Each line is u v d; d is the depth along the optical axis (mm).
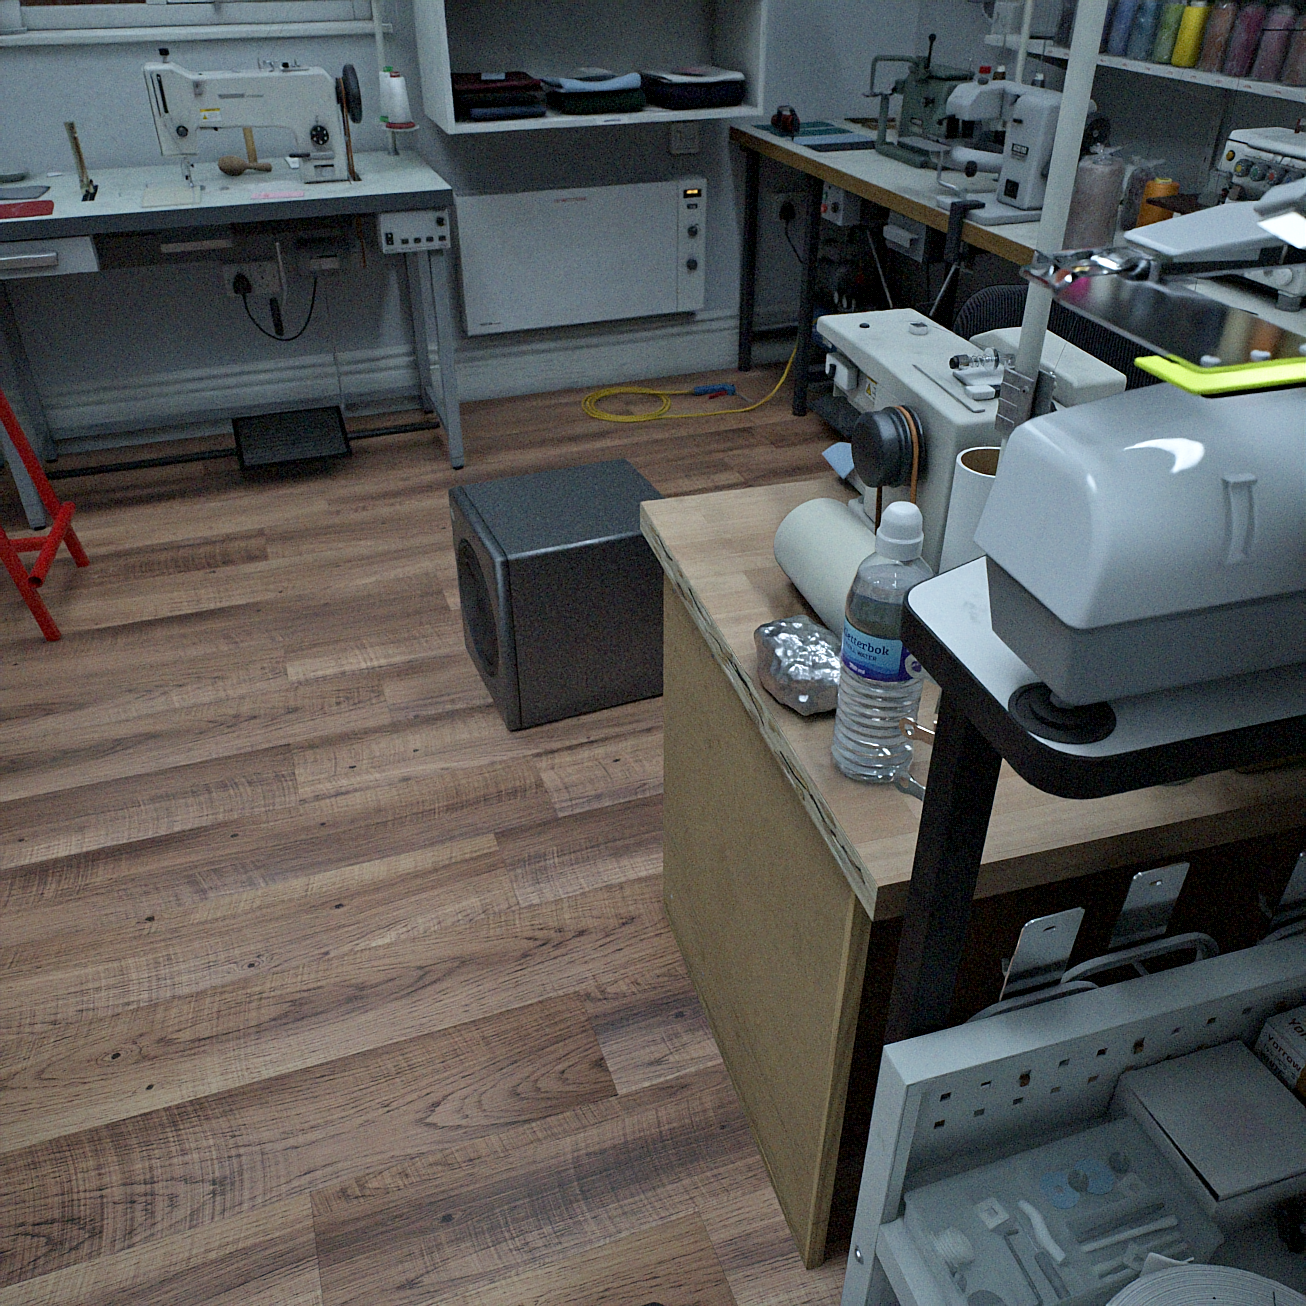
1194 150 2667
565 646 2185
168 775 2141
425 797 2089
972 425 1142
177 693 2360
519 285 3481
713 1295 1348
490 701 2336
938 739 781
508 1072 1603
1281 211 418
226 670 2430
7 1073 1601
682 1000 1706
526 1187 1460
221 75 2695
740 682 1185
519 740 2229
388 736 2240
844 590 1140
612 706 2322
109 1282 1361
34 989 1724
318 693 2360
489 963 1765
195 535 2939
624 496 2242
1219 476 529
